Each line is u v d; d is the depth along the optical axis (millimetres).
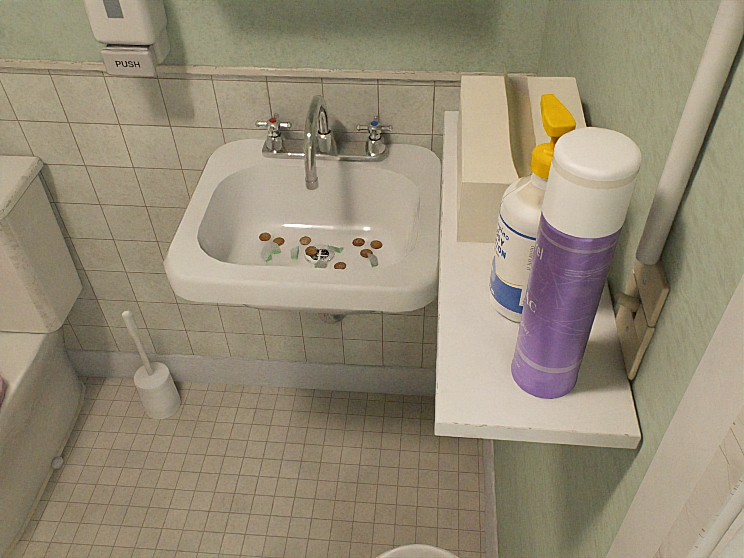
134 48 1227
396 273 1148
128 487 1809
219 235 1321
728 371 386
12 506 1687
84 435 1925
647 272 569
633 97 656
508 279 631
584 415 589
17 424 1605
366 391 2002
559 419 587
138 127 1450
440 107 1353
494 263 646
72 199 1605
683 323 502
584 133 467
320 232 1422
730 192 435
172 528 1726
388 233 1401
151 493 1795
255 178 1386
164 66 1338
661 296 537
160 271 1747
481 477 1805
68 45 1336
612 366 625
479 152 730
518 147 743
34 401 1688
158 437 1914
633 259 629
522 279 620
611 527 664
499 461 1598
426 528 1710
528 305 550
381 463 1840
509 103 781
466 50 1269
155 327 1904
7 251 1454
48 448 1833
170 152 1487
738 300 378
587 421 585
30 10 1294
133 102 1409
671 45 558
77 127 1464
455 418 589
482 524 1715
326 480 1808
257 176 1385
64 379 1896
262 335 1888
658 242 533
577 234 472
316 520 1731
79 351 2000
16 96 1425
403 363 1919
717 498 405
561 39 1055
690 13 521
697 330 476
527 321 559
